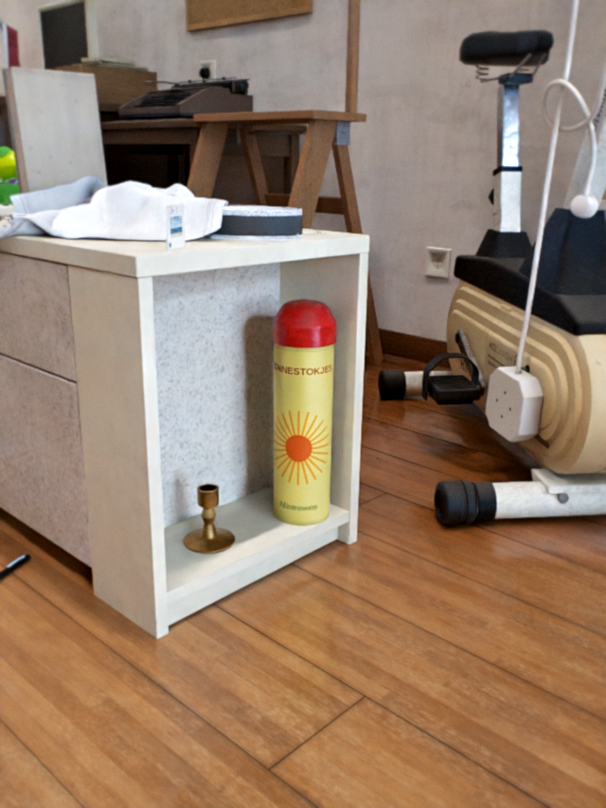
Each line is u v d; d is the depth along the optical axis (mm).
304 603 1043
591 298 1251
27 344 1031
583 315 1205
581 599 1063
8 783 738
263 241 966
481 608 1038
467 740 801
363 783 745
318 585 1088
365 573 1121
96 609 1023
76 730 807
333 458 1186
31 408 1065
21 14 3425
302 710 842
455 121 2064
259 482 1255
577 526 1276
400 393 1915
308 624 997
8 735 799
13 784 737
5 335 1071
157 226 988
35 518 1135
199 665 914
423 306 2267
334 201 2053
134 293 830
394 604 1044
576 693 875
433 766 767
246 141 2134
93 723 818
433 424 1757
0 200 1368
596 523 1287
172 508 1128
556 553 1187
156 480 901
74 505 1038
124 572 982
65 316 944
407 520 1288
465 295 1689
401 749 788
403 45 2124
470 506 1238
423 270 2240
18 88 1210
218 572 1014
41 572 1112
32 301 995
